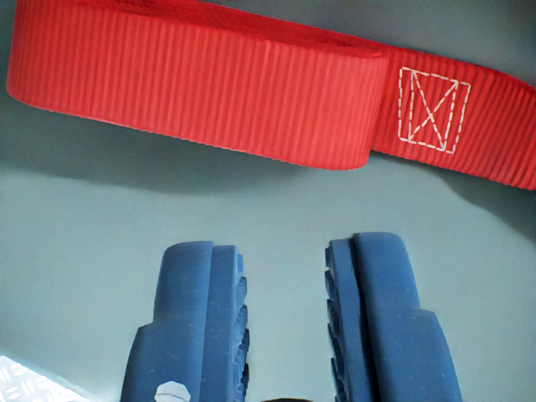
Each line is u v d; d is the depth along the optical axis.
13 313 0.265
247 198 0.236
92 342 0.260
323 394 0.244
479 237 0.222
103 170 0.245
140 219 0.246
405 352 0.106
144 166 0.242
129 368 0.107
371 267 0.123
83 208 0.250
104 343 0.259
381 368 0.104
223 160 0.235
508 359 0.228
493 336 0.228
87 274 0.255
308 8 0.220
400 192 0.225
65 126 0.245
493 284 0.224
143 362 0.108
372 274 0.122
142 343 0.111
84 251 0.253
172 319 0.115
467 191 0.220
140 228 0.247
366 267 0.124
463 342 0.230
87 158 0.246
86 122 0.243
